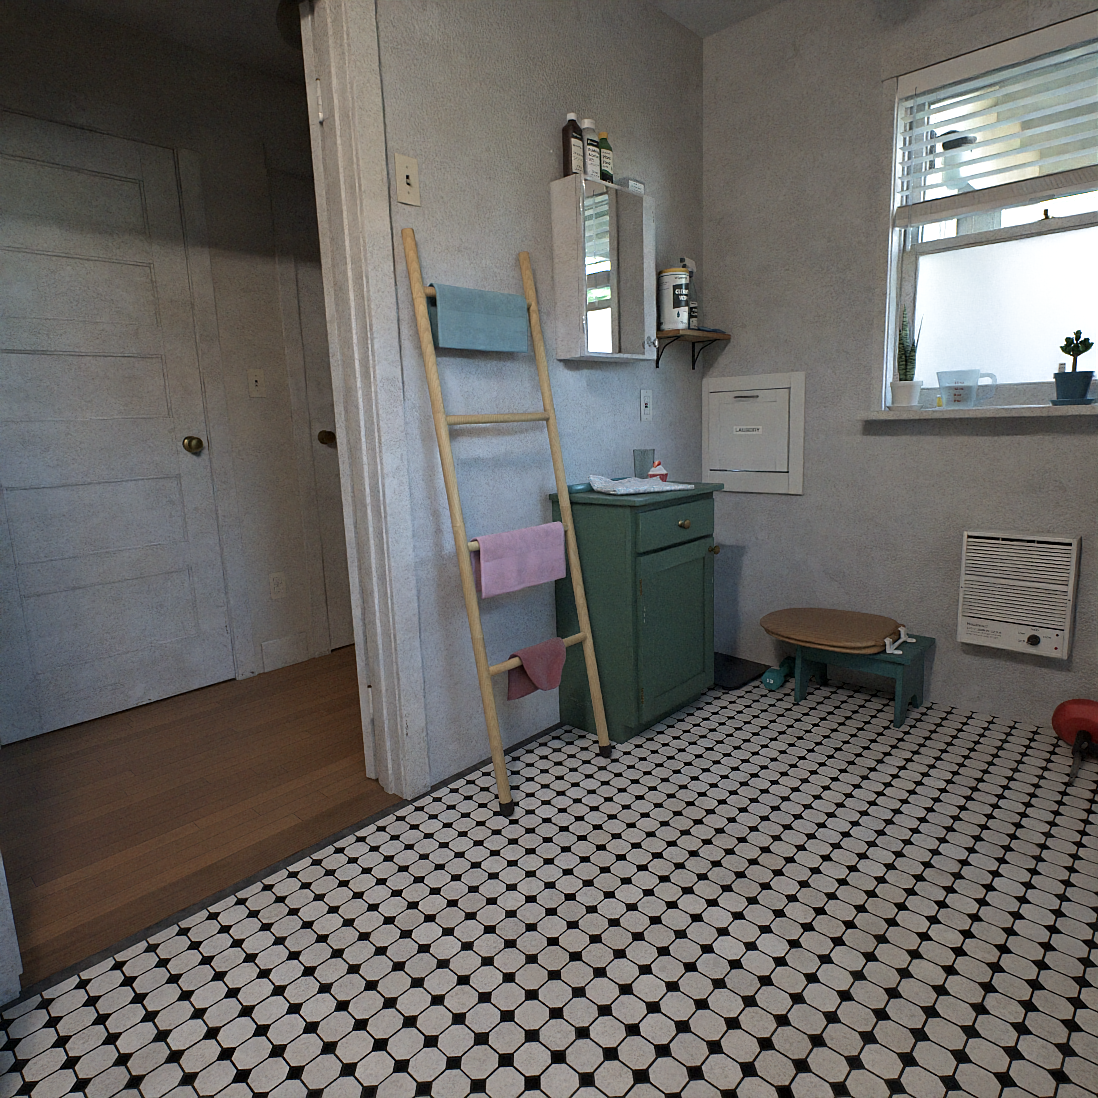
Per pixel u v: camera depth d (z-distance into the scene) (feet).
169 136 8.271
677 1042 3.795
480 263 6.427
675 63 8.295
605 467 8.016
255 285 9.216
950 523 7.574
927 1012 3.923
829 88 7.754
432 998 4.145
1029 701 7.314
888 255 7.550
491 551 6.042
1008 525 7.209
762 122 8.311
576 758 6.979
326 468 10.189
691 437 9.274
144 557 8.540
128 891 5.214
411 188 5.807
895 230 7.578
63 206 7.676
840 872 5.127
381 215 5.583
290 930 4.748
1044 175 6.559
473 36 6.144
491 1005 4.080
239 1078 3.681
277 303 9.450
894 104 7.299
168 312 8.491
